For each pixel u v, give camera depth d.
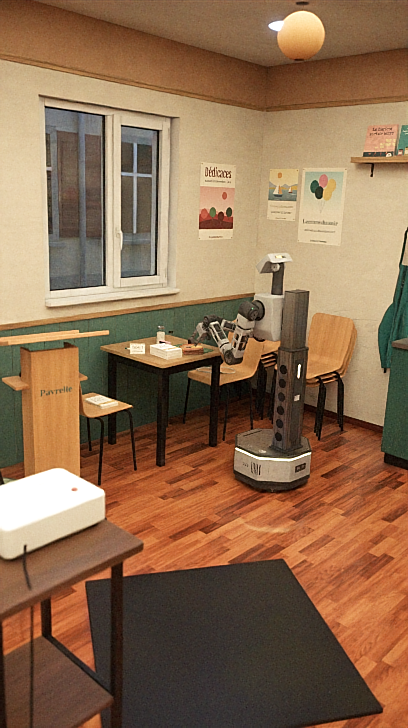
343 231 5.059
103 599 2.860
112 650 1.723
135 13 3.895
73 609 2.816
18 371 4.135
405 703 2.370
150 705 2.284
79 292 4.454
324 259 5.220
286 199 5.375
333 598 2.968
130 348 4.302
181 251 5.009
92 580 2.996
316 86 5.016
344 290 5.140
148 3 3.681
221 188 5.189
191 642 2.609
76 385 3.382
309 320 5.420
